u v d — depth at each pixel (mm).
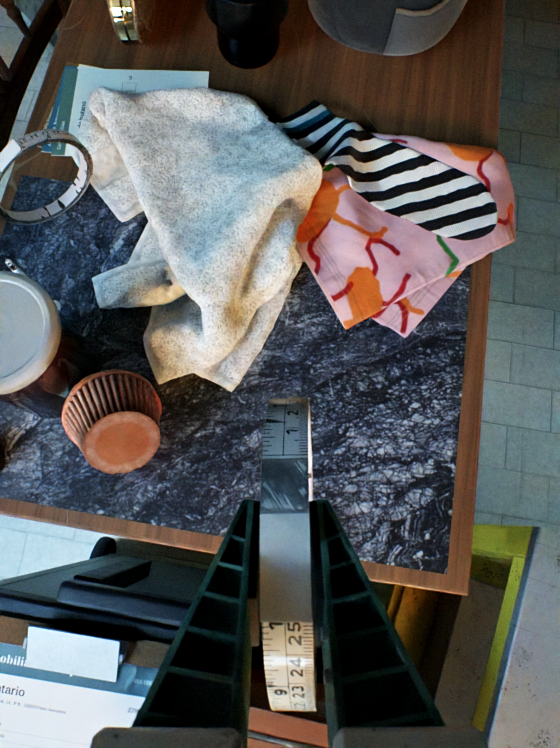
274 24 506
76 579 562
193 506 444
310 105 544
